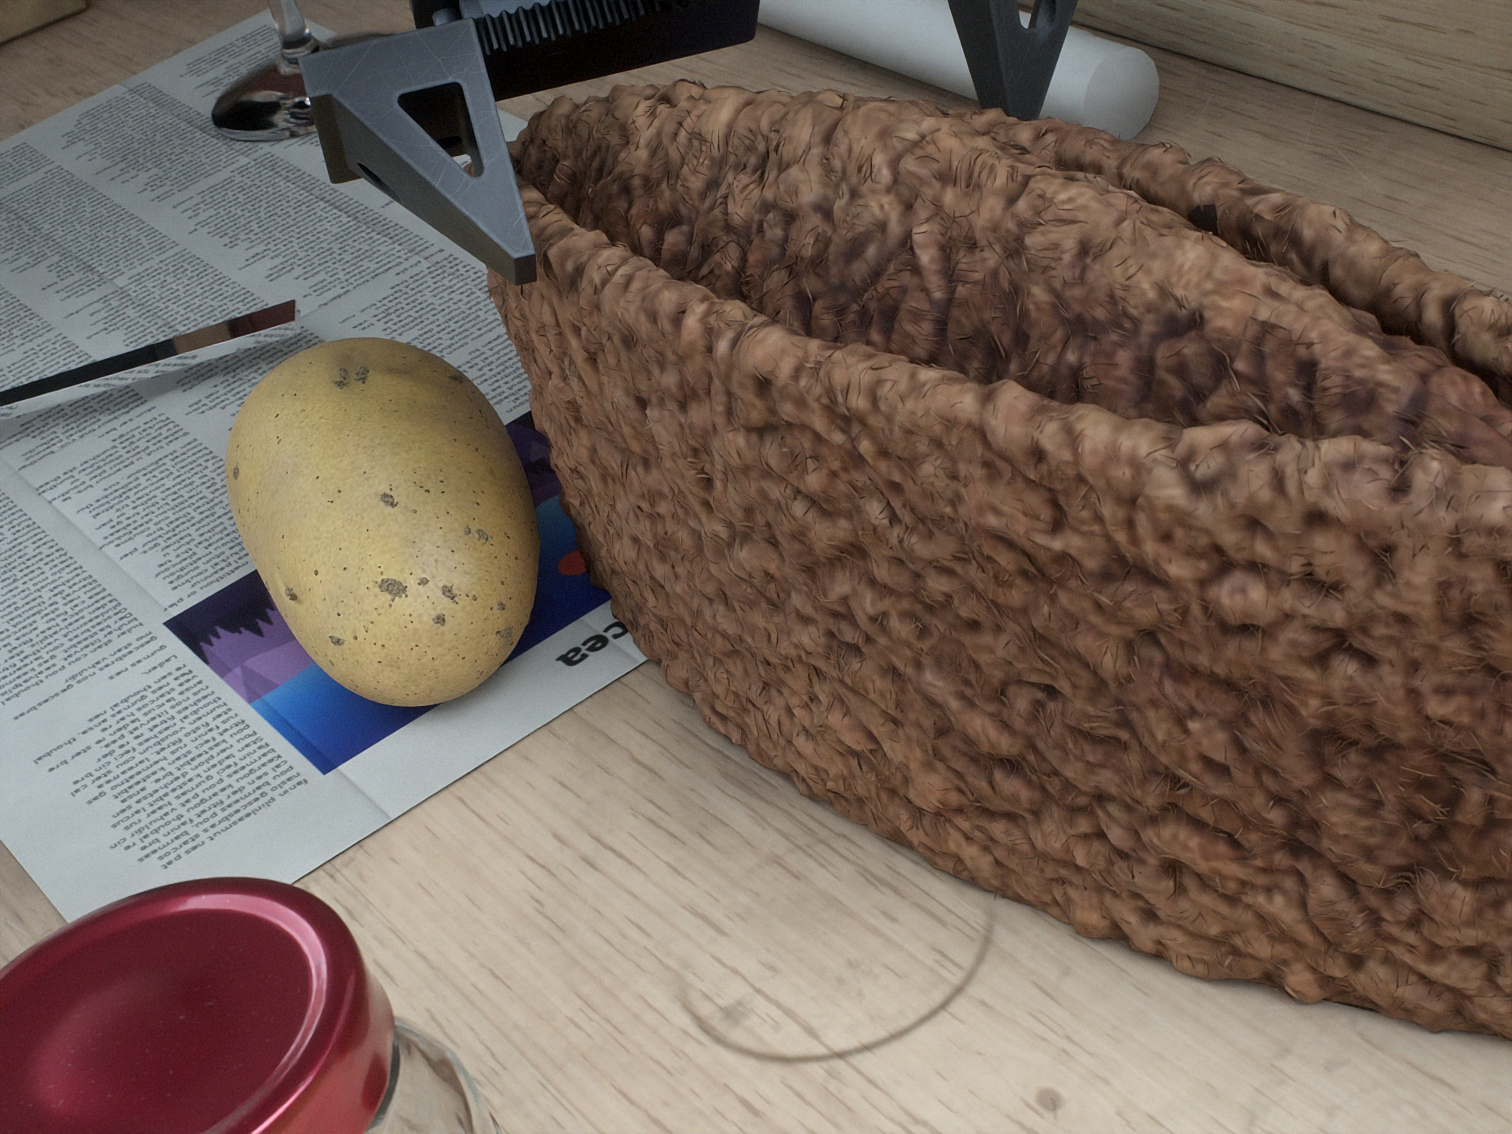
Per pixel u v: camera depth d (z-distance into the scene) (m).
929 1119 0.463
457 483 0.587
